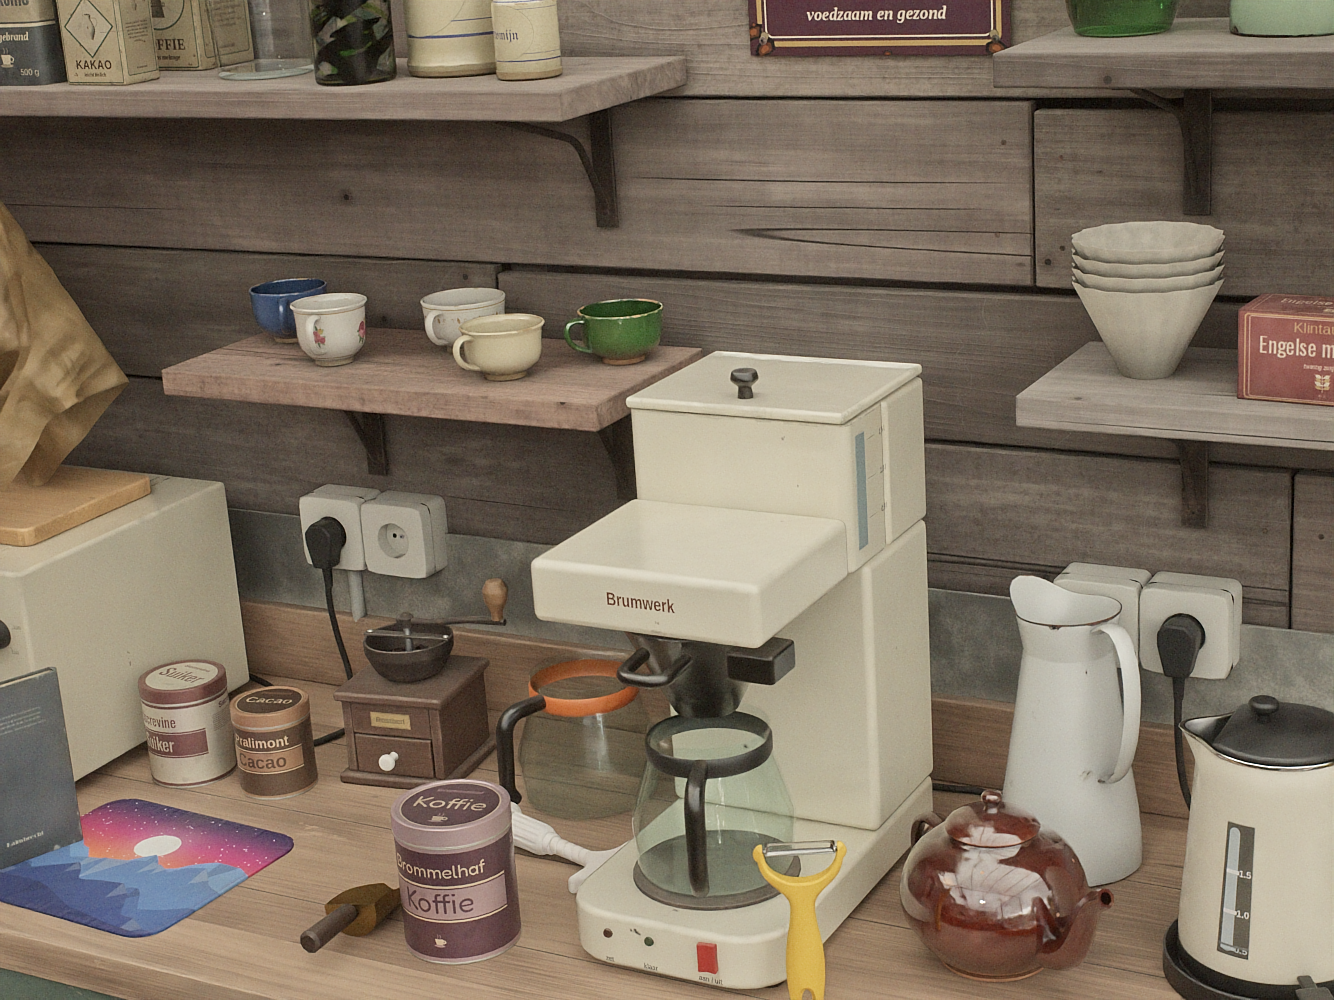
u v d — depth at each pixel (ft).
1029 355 6.786
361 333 7.357
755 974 6.022
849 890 6.370
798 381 6.399
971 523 7.049
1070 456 6.827
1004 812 6.036
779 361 6.640
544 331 7.605
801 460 6.143
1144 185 6.454
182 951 6.515
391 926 6.580
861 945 6.294
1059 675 6.421
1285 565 6.597
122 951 6.538
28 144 8.472
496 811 6.304
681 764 6.100
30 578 7.320
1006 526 6.994
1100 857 6.509
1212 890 5.802
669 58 6.978
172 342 8.420
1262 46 5.489
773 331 7.183
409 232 7.750
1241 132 6.276
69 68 7.325
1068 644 6.377
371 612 8.310
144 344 8.490
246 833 7.232
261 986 6.288
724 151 7.073
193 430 8.506
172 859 7.083
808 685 6.493
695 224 7.201
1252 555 6.637
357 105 6.710
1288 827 5.653
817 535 5.999
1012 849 5.961
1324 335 5.762
